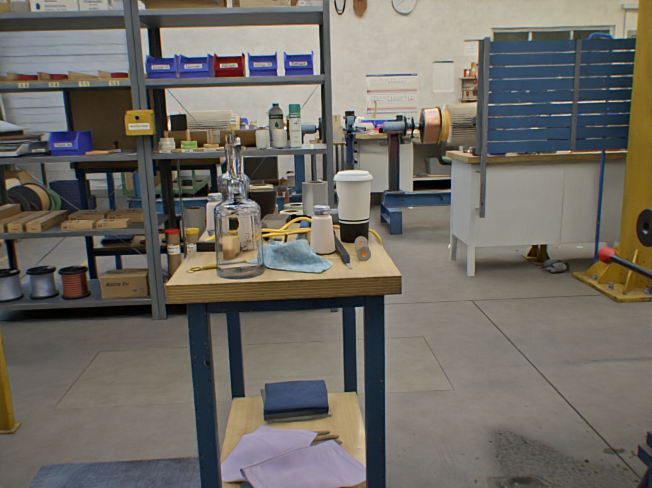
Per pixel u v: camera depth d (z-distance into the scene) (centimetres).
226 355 289.5
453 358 278.6
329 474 151.1
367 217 149.8
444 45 840.4
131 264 471.6
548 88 379.2
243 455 158.6
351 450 161.8
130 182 702.9
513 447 204.9
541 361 272.6
